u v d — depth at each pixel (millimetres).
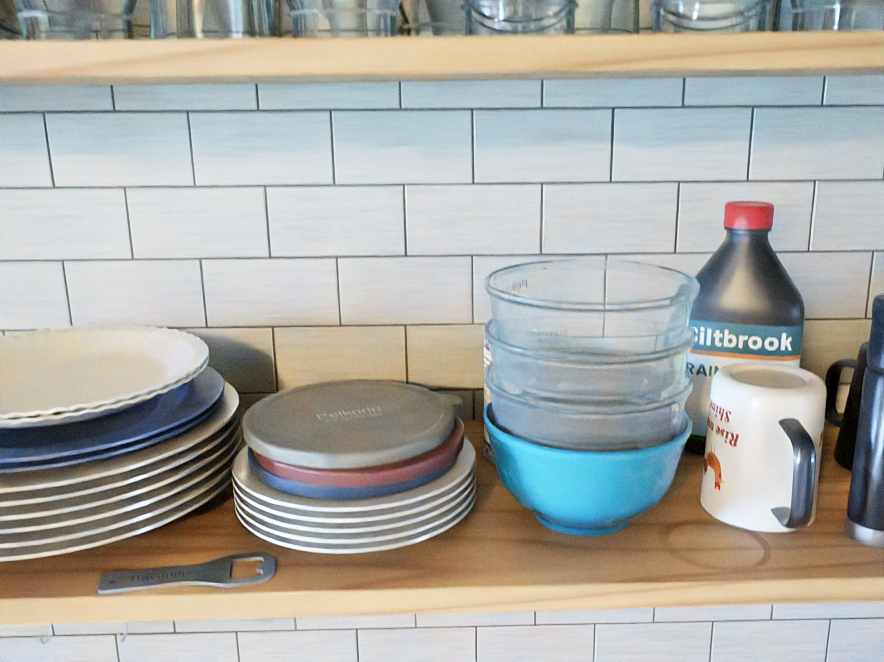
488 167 777
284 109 759
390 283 803
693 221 795
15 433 629
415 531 575
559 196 785
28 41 456
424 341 819
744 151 779
